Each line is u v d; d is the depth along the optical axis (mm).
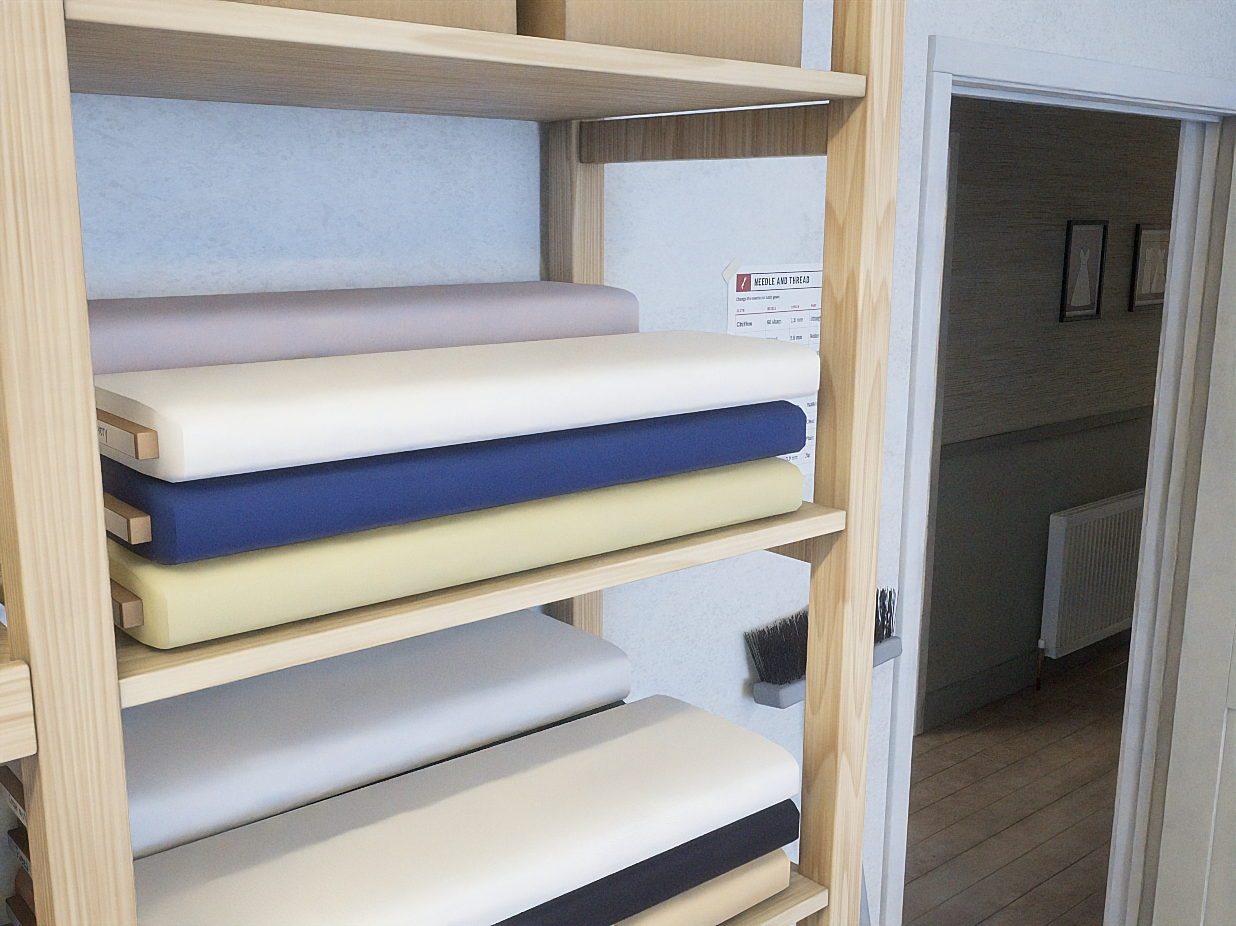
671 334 1124
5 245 615
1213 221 2536
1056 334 4617
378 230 1258
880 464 1110
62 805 679
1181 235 2589
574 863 960
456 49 767
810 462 1758
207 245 1146
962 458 4345
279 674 1205
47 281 631
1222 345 2510
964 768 4159
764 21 988
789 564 1767
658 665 1626
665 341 1065
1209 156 2514
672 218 1515
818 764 1162
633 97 1036
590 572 910
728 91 977
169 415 711
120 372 887
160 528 717
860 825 1182
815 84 981
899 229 1806
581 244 1348
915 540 1935
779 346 1047
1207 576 2595
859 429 1083
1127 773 2842
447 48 763
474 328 1084
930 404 1907
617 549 944
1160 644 2728
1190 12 2254
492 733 1171
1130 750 2829
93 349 872
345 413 770
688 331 1152
